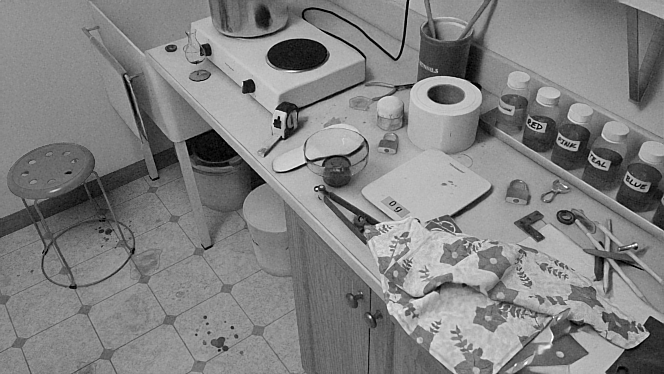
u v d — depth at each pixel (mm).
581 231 1096
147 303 2119
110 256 2294
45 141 2291
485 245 999
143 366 1928
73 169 1998
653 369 847
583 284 982
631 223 1108
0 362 1954
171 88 1810
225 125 1379
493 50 1412
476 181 1182
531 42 1309
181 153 2000
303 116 1398
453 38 1436
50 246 2342
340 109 1416
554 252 1058
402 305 976
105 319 2072
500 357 895
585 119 1139
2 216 2352
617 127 1102
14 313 2102
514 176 1217
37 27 2048
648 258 1043
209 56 1580
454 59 1359
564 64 1261
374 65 1565
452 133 1238
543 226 1108
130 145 2532
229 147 2442
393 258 1006
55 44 2115
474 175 1195
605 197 1128
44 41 2087
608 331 906
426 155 1248
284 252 2084
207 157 2416
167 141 2637
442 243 1024
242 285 2169
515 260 990
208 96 1474
